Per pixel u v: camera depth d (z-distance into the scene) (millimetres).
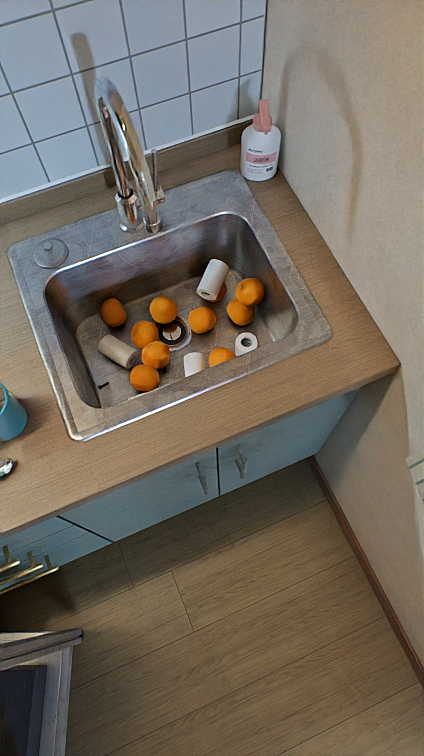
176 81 932
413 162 683
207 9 841
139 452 863
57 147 950
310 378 908
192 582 1628
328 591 1612
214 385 903
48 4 742
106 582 1631
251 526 1689
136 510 1269
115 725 1487
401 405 981
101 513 1147
